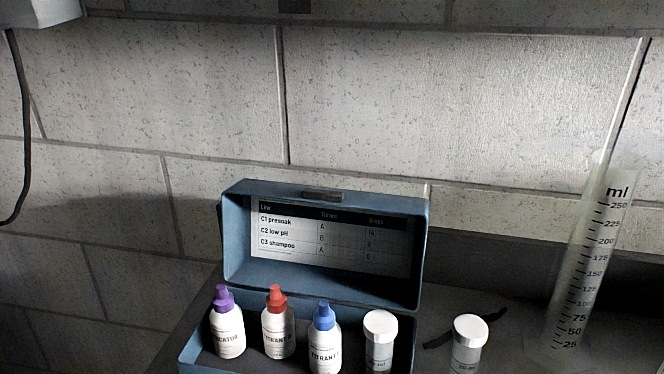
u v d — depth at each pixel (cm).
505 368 56.3
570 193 62.3
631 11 50.7
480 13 54.0
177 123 71.1
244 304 63.0
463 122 60.8
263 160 70.8
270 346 55.2
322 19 58.4
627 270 60.0
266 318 53.9
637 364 56.8
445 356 57.8
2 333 111.2
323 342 51.2
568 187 61.9
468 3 53.8
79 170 80.4
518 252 62.3
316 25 59.0
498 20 54.0
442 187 66.1
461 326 51.1
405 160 65.3
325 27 58.8
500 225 67.0
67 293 98.2
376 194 59.8
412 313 63.8
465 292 67.0
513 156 61.5
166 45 65.1
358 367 55.2
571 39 53.3
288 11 58.4
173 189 77.7
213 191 76.0
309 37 59.9
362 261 63.7
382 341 49.3
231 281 62.3
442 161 64.1
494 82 57.4
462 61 57.1
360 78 61.0
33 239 92.1
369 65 59.9
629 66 53.3
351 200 57.2
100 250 89.3
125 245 87.1
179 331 61.7
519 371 56.0
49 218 88.1
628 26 51.5
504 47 55.2
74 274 94.6
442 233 63.8
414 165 65.4
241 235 66.3
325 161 68.4
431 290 67.5
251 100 66.3
